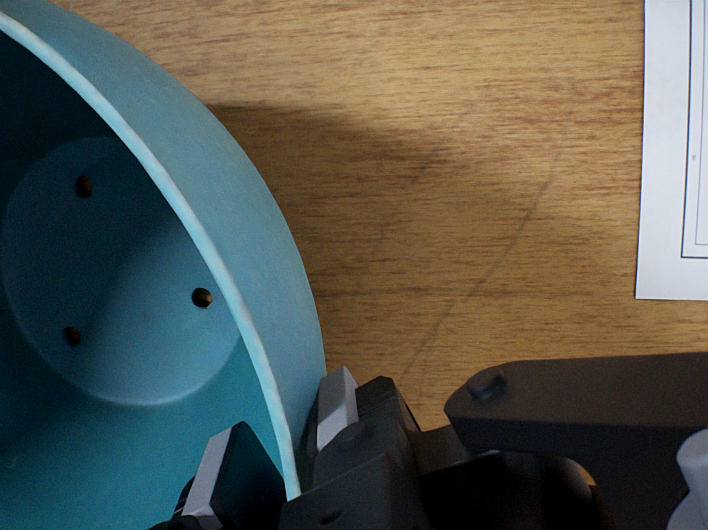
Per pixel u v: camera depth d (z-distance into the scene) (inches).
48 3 5.31
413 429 4.99
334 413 4.92
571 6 8.15
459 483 3.85
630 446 2.93
